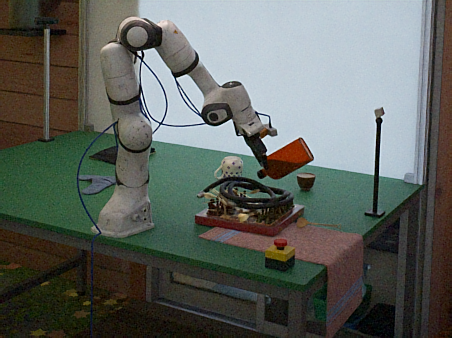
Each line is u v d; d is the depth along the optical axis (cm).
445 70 325.2
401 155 331.1
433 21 320.9
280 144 358.7
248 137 265.8
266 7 357.5
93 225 260.3
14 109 452.2
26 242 454.6
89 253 431.3
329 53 343.9
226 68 370.0
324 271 228.8
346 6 338.6
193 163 348.6
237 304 392.5
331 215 278.9
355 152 341.1
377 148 278.2
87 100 411.5
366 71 336.1
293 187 314.2
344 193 307.7
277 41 355.9
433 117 329.7
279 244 226.3
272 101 359.2
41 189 300.7
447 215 328.9
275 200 262.2
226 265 228.2
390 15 329.3
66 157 352.7
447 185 328.1
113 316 392.7
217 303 398.4
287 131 356.5
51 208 277.3
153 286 411.6
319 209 285.7
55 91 435.6
